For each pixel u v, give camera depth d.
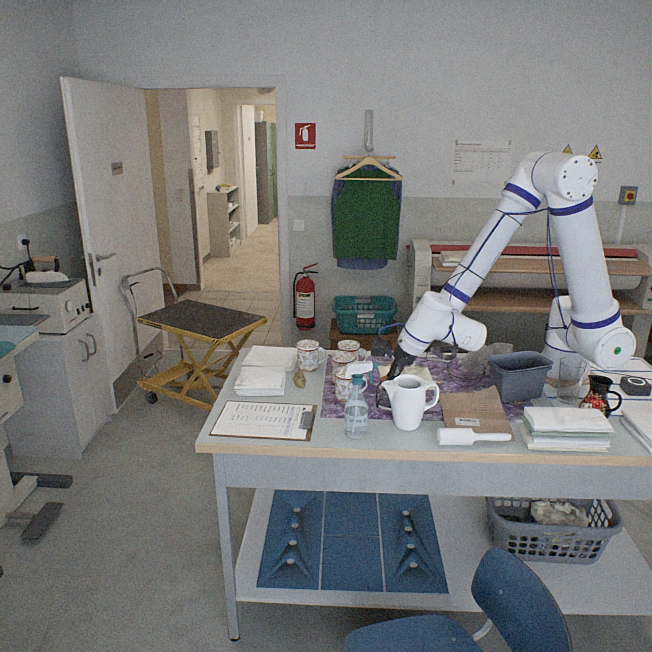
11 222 3.065
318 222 4.066
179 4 3.593
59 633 2.016
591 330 1.784
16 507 2.656
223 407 1.853
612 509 2.055
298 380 1.990
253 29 3.624
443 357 2.159
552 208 1.656
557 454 1.596
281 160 3.909
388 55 3.633
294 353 2.233
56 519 2.615
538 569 2.048
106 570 2.318
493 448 1.626
